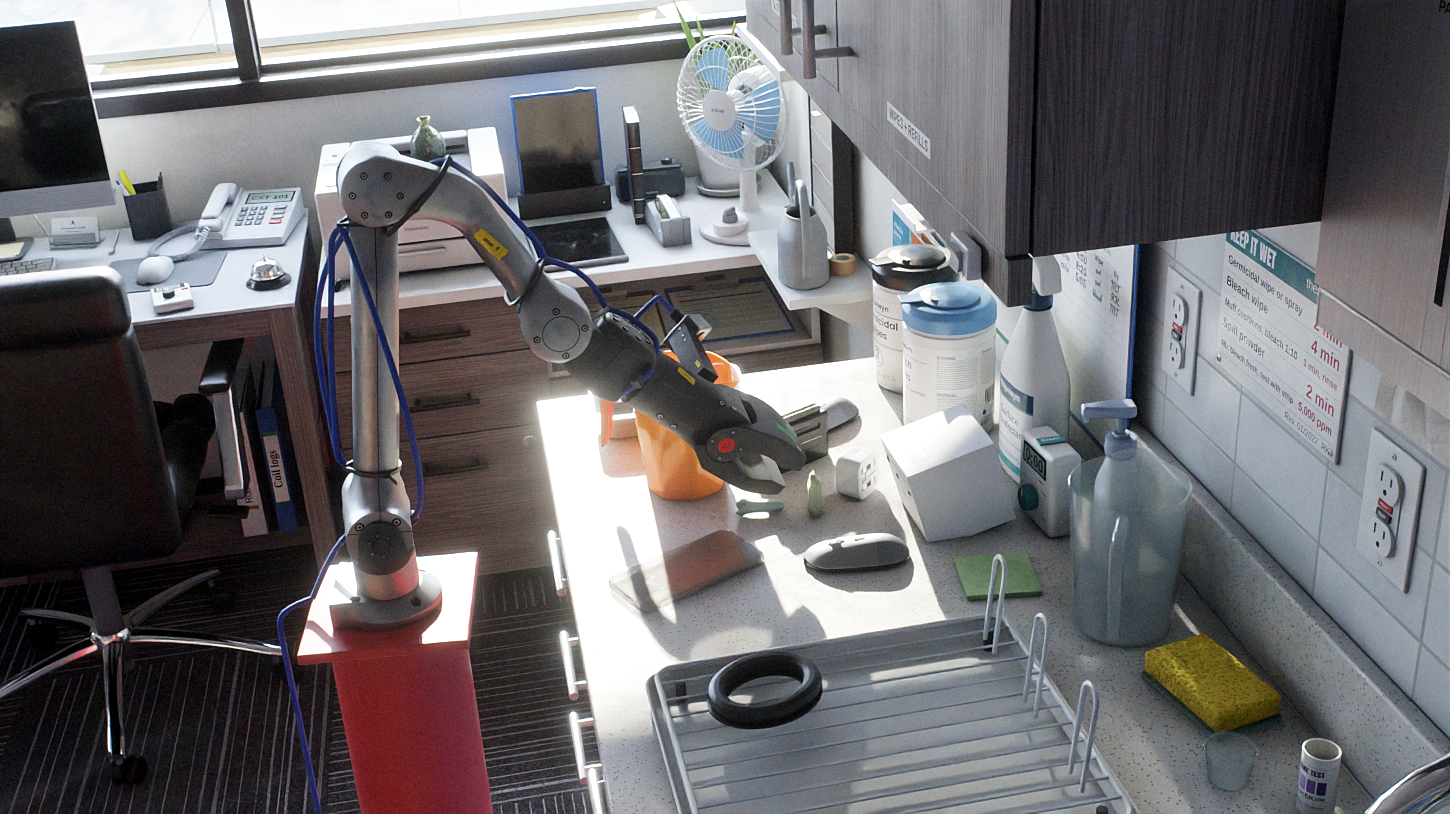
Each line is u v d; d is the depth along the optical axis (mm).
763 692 1480
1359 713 1307
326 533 3122
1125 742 1389
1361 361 1268
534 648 3164
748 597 1633
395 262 1494
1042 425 1751
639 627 1597
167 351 3531
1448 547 1185
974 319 1836
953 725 1418
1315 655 1366
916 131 1253
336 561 3152
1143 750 1378
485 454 3175
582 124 3273
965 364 1858
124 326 2525
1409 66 969
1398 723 1250
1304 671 1390
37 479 2594
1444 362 974
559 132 3272
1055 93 1039
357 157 1440
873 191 2722
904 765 1373
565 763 2834
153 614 3146
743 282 3506
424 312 3027
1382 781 1286
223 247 3197
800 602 1619
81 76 3103
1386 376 1117
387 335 1510
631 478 1881
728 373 1815
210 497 2923
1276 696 1387
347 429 3101
